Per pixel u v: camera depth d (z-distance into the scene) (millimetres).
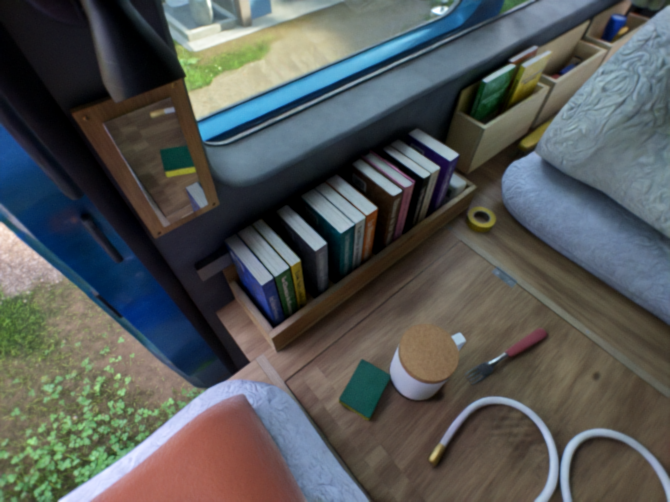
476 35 789
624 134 565
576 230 700
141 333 830
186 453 380
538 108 911
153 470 378
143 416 1514
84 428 1488
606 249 675
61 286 1883
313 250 557
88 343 1701
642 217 608
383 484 535
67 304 1821
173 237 503
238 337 669
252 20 3724
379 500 523
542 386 617
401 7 3943
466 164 861
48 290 1869
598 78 567
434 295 721
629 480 538
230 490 357
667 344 661
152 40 212
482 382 621
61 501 444
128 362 1648
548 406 598
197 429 391
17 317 1780
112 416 1514
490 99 796
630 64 553
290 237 613
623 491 530
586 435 562
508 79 791
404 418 588
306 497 422
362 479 538
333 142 595
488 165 948
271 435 462
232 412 413
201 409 488
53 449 1402
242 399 440
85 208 527
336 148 613
